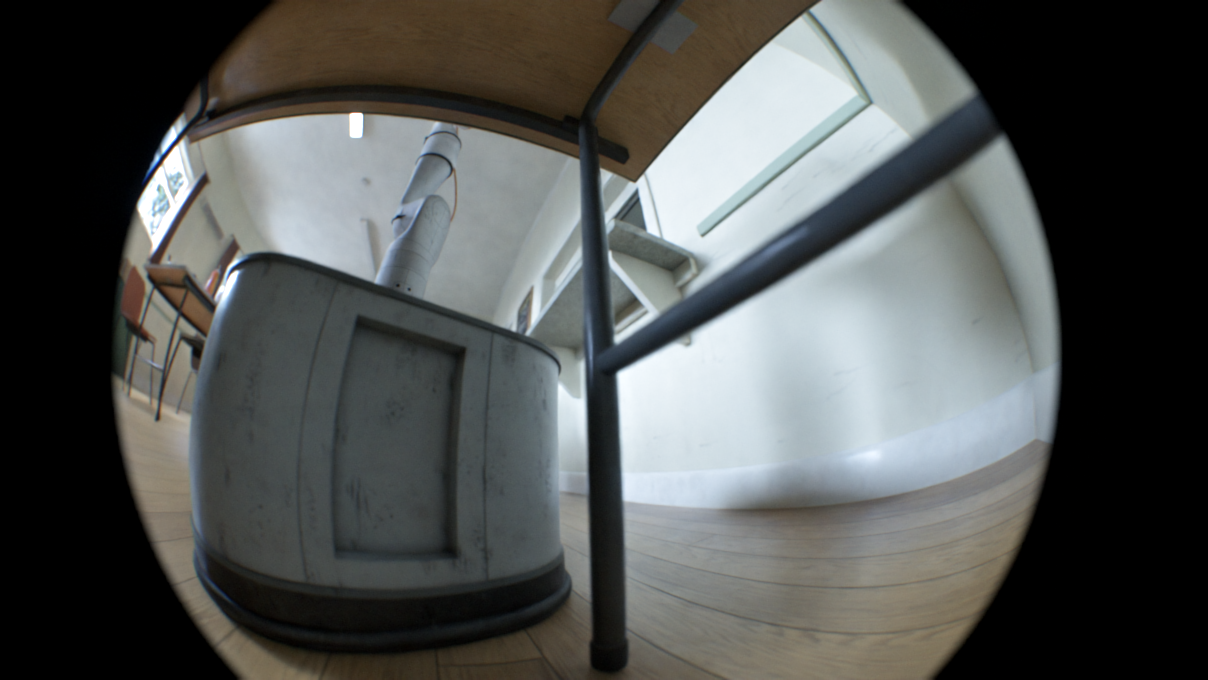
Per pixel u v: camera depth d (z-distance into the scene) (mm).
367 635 98
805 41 322
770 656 101
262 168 1577
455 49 236
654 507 930
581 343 1747
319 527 117
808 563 236
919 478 275
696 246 1027
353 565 124
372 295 193
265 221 2382
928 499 205
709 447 857
